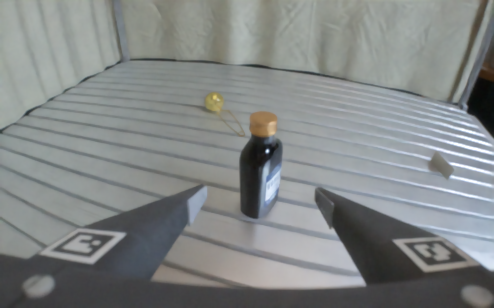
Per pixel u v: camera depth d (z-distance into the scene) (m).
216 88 0.699
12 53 0.518
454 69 0.677
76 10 0.676
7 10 0.452
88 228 0.071
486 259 0.282
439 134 0.563
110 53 0.886
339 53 0.770
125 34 0.901
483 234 0.328
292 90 0.704
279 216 0.357
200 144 0.494
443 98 0.744
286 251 0.313
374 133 0.543
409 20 0.638
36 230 0.307
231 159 0.452
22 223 0.313
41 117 0.589
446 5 0.578
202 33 0.851
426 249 0.062
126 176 0.408
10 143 0.481
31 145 0.475
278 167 0.324
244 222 0.347
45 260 0.050
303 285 0.278
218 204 0.370
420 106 0.692
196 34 0.856
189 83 0.730
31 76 0.586
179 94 0.668
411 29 0.655
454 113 0.677
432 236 0.070
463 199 0.388
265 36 0.809
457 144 0.536
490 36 0.553
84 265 0.051
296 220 0.352
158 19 0.855
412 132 0.560
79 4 0.673
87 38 0.754
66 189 0.376
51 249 0.055
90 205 0.354
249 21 0.789
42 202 0.350
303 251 0.313
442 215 0.360
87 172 0.412
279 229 0.339
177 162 0.441
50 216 0.344
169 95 0.662
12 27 0.484
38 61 0.602
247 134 0.516
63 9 0.623
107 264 0.055
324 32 0.748
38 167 0.417
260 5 0.752
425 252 0.060
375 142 0.515
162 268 0.286
